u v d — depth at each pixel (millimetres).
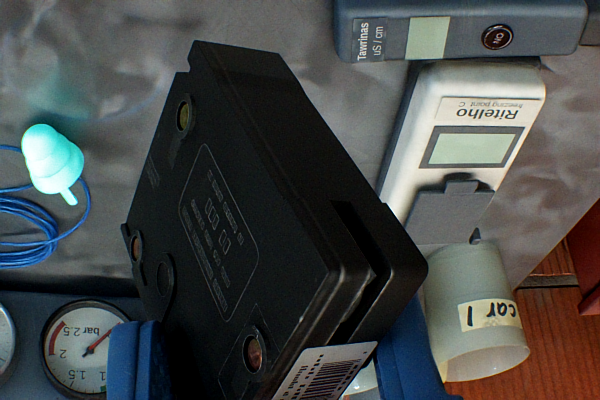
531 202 439
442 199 352
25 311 458
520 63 306
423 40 280
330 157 137
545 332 819
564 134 376
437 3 268
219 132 141
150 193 172
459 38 280
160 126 168
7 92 309
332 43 305
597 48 315
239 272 131
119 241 437
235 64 151
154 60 303
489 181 356
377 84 331
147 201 174
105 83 312
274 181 122
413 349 130
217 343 138
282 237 119
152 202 171
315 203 120
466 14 269
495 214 448
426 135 319
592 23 276
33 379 433
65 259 451
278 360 119
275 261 120
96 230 423
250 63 155
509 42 281
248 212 129
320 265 109
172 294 156
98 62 300
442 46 283
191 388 149
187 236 152
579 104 353
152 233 170
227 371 134
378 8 267
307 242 112
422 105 308
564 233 482
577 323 835
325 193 126
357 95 336
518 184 418
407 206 371
